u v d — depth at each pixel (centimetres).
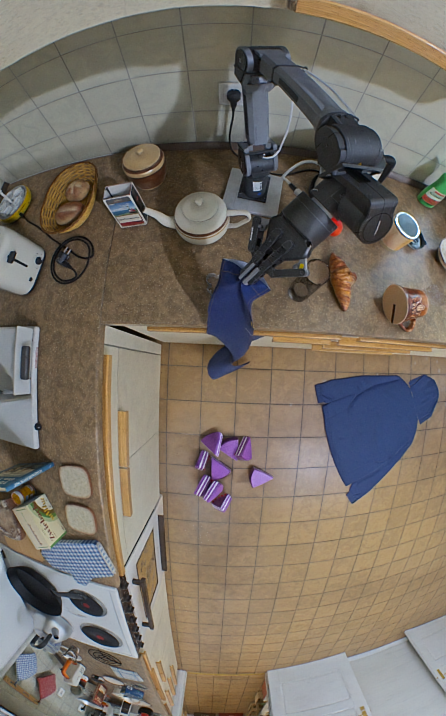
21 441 61.2
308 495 149.9
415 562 146.3
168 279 65.7
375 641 141.2
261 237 40.0
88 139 58.0
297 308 65.4
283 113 51.6
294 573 147.4
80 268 65.9
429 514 148.2
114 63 31.0
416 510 148.6
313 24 19.6
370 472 149.0
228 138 64.2
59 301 65.6
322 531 148.7
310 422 151.6
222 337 73.5
